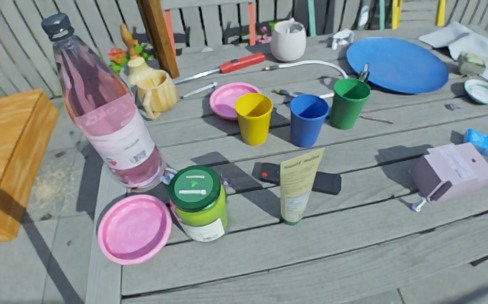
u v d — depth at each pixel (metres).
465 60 0.651
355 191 0.481
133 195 0.501
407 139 0.551
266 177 0.490
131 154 0.404
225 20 1.659
